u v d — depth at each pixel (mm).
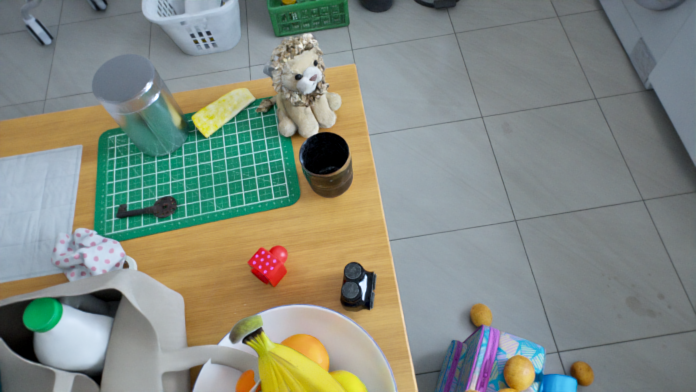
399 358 735
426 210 1825
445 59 2139
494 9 2249
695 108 1659
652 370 1524
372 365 682
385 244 818
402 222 1811
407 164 1919
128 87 796
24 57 2341
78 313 591
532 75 2065
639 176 1821
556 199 1805
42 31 2296
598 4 2214
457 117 2000
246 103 959
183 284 813
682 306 1603
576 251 1712
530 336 1597
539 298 1649
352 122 933
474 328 1622
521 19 2210
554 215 1778
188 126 942
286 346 630
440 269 1720
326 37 2250
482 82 2069
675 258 1675
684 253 1680
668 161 1839
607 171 1840
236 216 859
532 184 1840
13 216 895
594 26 2158
